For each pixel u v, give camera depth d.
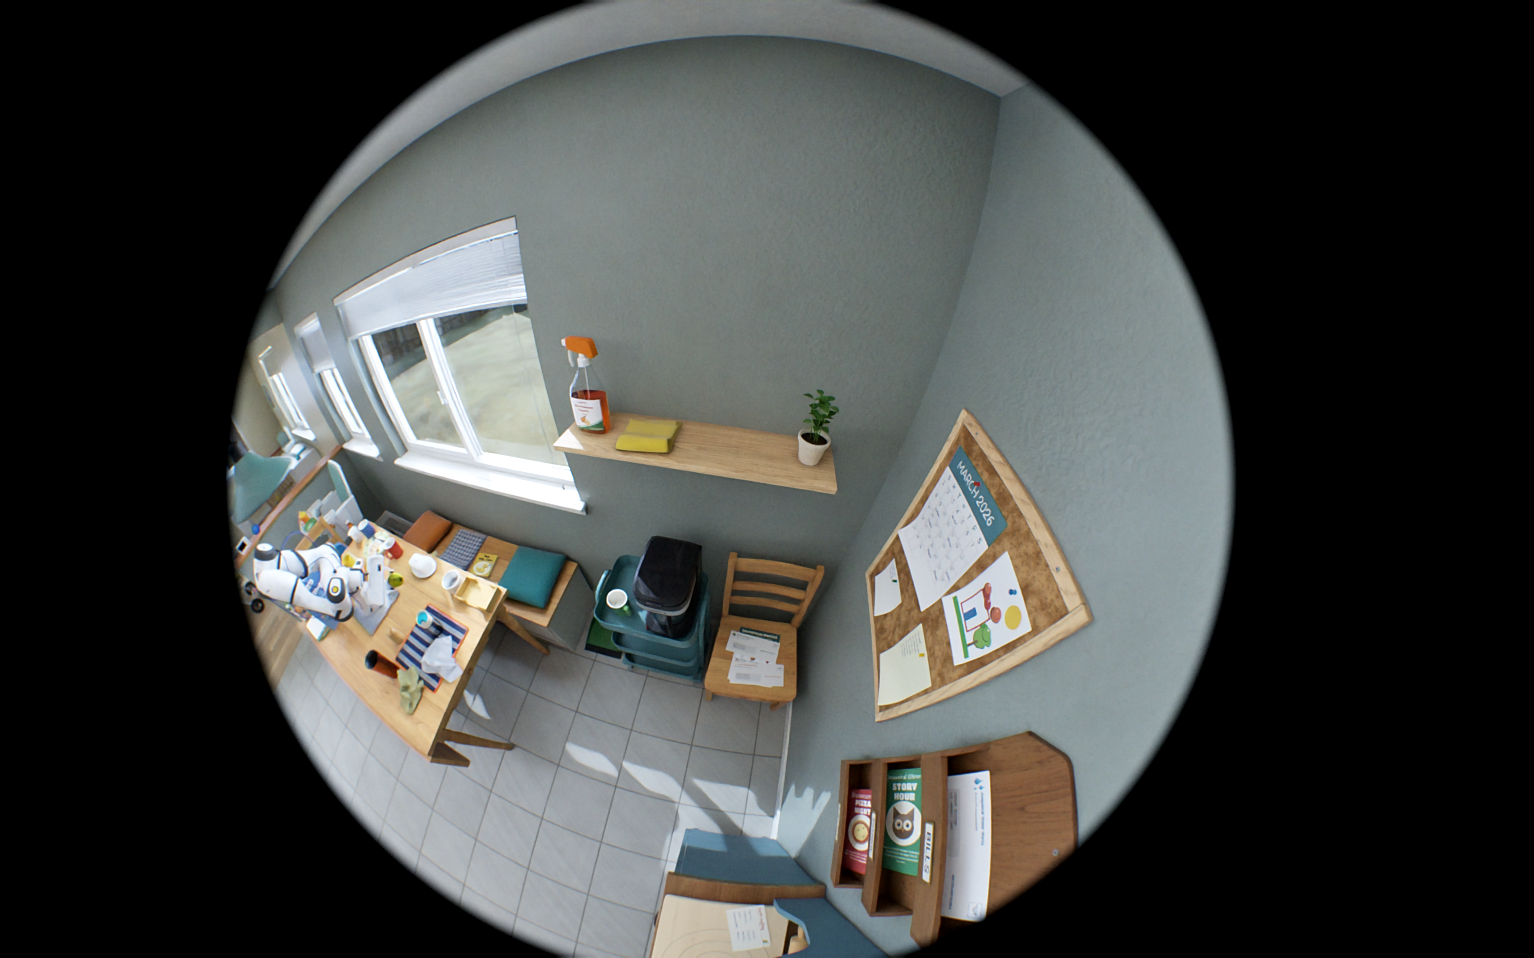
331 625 0.703
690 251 0.600
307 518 1.029
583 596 1.730
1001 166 0.295
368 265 0.566
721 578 1.482
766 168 0.454
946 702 0.412
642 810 1.034
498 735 1.162
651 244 0.595
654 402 0.891
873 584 0.867
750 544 1.265
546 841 0.794
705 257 0.606
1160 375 0.128
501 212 0.525
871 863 0.285
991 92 0.196
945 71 0.201
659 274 0.643
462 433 1.225
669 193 0.510
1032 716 0.229
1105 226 0.144
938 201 0.421
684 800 1.101
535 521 1.452
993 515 0.416
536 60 0.214
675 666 1.553
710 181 0.486
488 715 1.228
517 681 1.427
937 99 0.259
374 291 0.662
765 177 0.468
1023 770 0.191
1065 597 0.237
